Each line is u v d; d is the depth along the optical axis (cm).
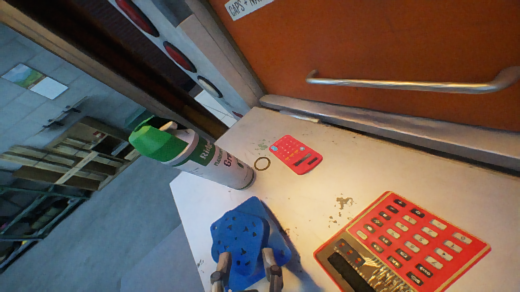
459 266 12.8
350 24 17.9
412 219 15.6
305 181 25.7
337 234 18.4
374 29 16.9
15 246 254.5
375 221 16.8
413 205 16.4
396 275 14.6
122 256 141.1
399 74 19.3
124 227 167.2
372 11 15.7
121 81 93.3
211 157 21.6
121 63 250.2
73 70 213.1
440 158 19.5
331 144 27.6
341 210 20.8
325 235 20.0
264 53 32.2
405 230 15.4
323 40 21.7
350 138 26.6
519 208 14.3
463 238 13.4
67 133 238.7
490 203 15.3
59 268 178.7
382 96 23.6
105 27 80.7
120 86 89.1
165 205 156.7
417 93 20.0
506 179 15.7
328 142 28.2
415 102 21.2
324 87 29.9
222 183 26.5
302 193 24.7
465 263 12.8
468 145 18.7
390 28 16.0
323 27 20.1
